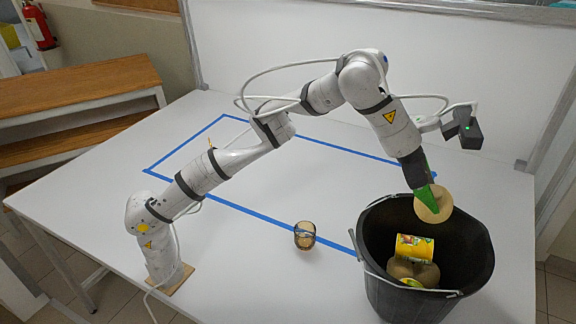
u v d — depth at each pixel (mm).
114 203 1369
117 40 2902
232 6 1776
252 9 1728
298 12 1615
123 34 2824
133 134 1780
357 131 1758
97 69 2449
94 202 1376
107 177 1502
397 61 1514
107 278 2107
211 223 1272
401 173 1481
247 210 1322
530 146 1436
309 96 683
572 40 1180
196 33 1997
